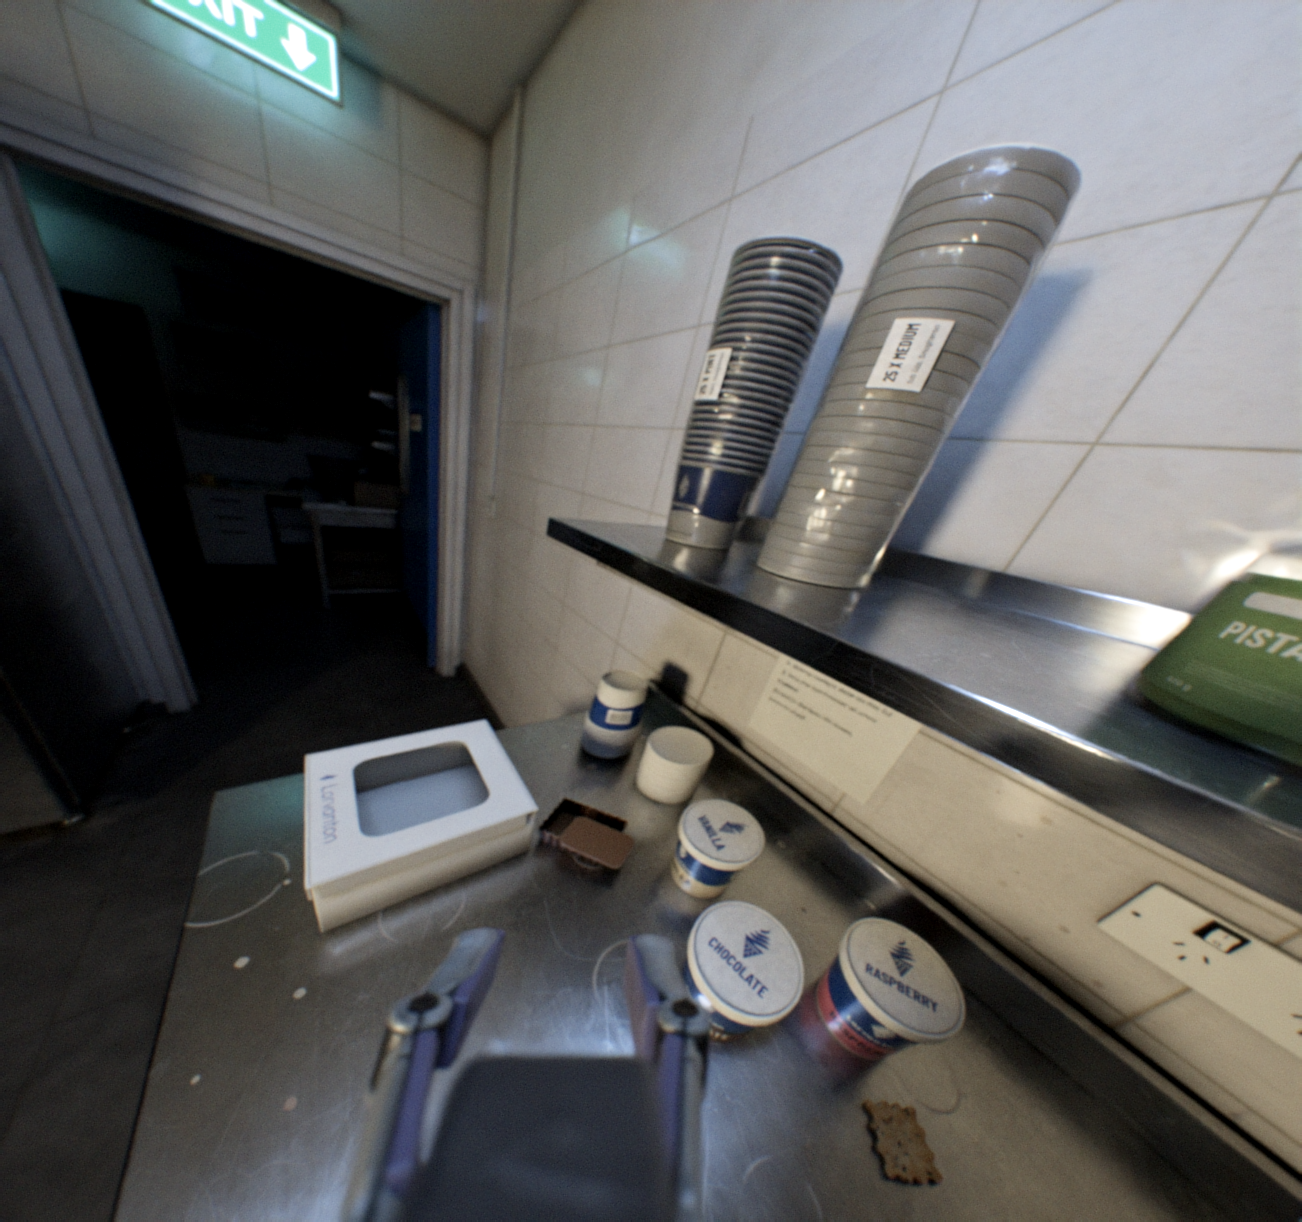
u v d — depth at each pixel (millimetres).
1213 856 133
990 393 414
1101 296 351
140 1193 259
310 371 3314
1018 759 169
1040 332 382
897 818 526
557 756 700
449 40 1003
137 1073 773
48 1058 773
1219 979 332
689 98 672
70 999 851
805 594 316
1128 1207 320
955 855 479
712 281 672
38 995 849
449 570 1944
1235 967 325
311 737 1653
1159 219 324
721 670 743
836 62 495
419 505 2026
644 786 642
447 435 1666
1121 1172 338
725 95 619
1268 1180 308
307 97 1090
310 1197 267
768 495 629
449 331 1501
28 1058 769
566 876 501
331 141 1145
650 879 515
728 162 626
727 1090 346
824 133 513
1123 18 328
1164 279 325
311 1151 284
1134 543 350
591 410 996
